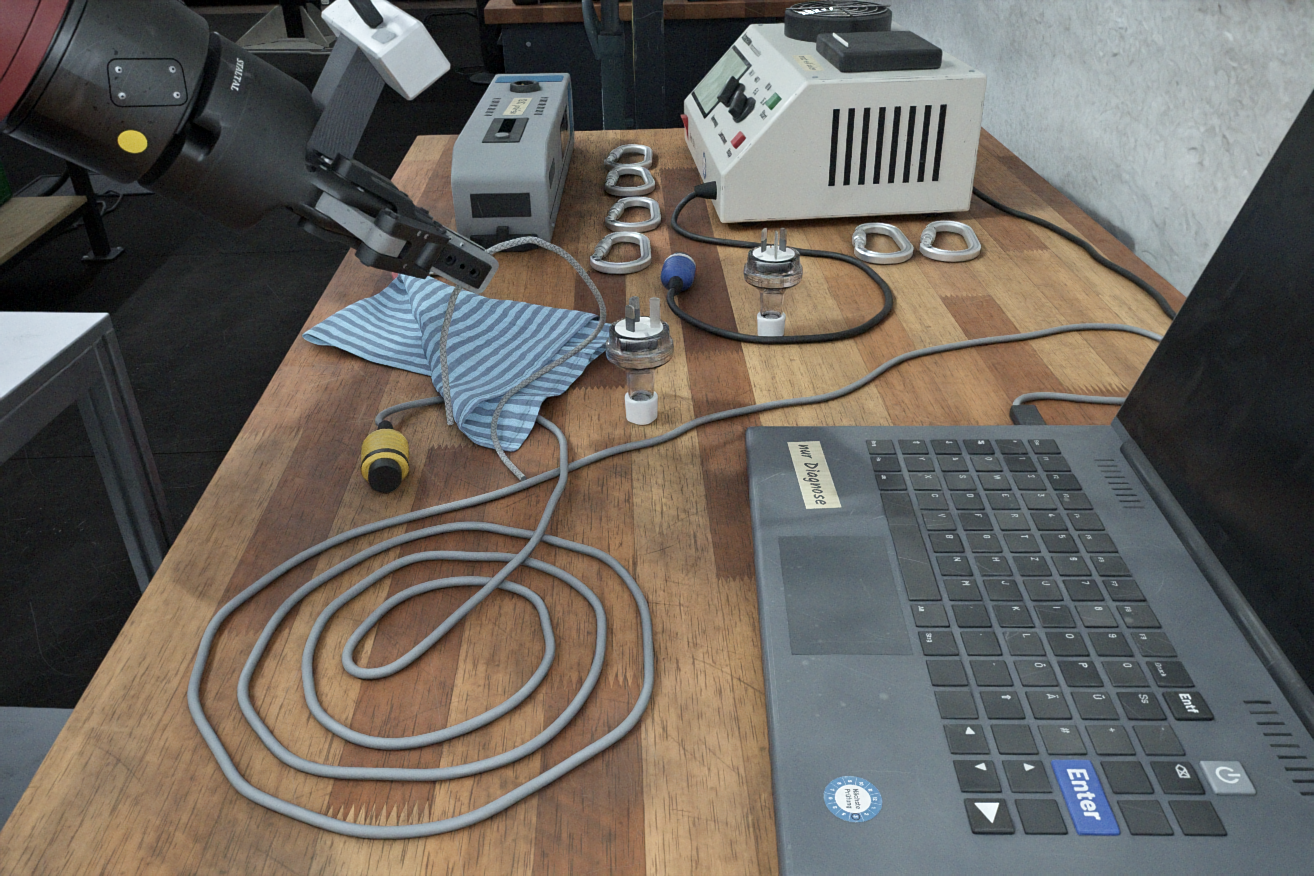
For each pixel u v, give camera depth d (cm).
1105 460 60.6
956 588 50.6
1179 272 99.3
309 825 41.5
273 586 54.5
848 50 95.3
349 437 67.5
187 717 46.6
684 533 57.9
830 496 57.8
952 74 94.4
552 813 41.8
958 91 94.8
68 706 164.9
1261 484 49.6
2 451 94.1
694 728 45.5
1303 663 44.3
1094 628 48.2
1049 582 50.9
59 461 228.7
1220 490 52.4
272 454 65.9
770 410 69.7
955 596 50.1
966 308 83.4
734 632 50.8
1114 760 41.5
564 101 112.8
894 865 37.6
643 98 179.2
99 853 40.5
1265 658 45.8
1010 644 47.2
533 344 77.3
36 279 320.9
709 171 104.3
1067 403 69.8
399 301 85.5
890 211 99.9
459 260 55.3
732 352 77.3
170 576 55.4
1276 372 50.7
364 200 49.3
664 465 64.0
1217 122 91.1
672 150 124.1
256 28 642.1
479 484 62.5
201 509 60.7
